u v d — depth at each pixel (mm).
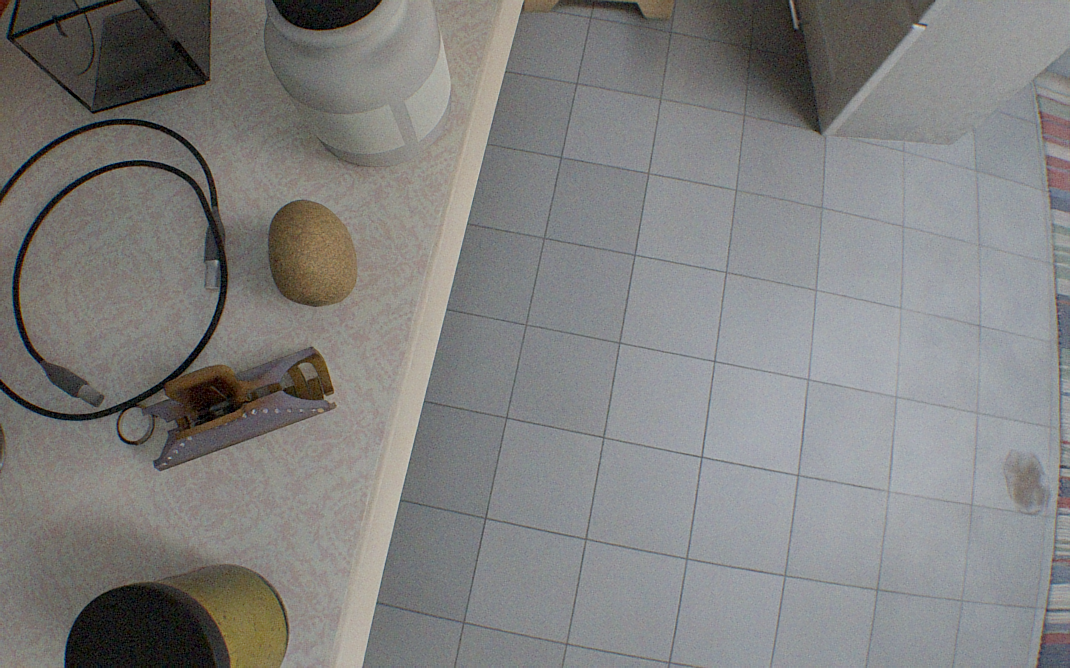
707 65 1332
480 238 1232
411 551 1088
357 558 263
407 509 1106
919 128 1232
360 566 263
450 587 1074
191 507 267
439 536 1095
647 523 1100
